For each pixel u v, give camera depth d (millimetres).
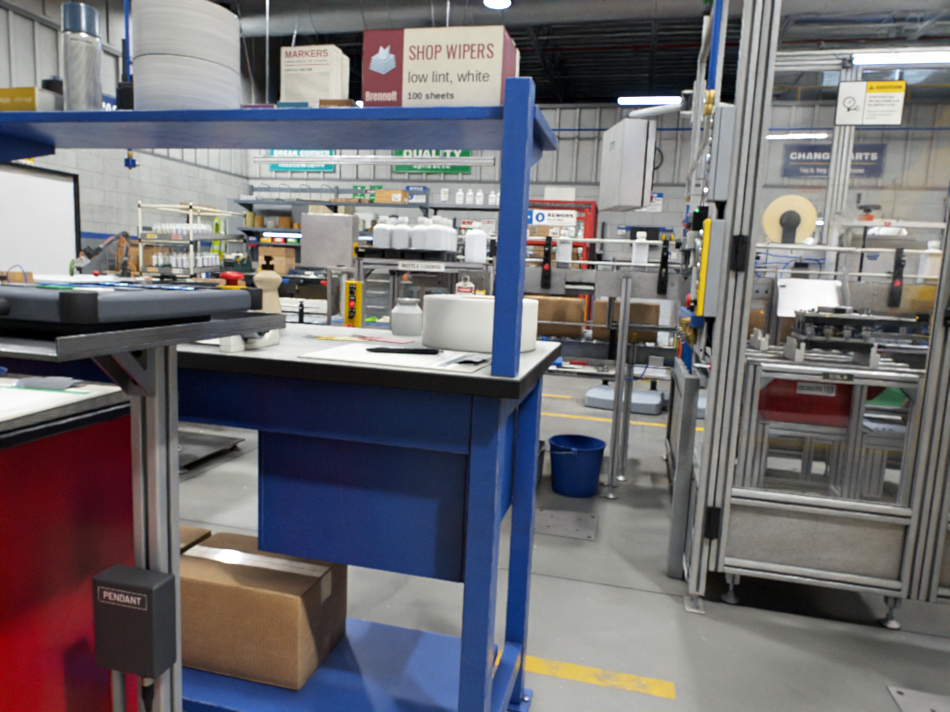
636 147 3841
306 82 1229
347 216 4122
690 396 2235
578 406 5251
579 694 1657
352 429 1124
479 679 1117
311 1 9259
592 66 15045
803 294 2799
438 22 8973
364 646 1479
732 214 1935
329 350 1203
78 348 552
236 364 1112
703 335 2176
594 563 2412
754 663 1827
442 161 6602
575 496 3104
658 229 9600
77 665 905
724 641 1932
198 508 2756
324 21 9286
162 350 793
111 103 8201
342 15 9177
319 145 1306
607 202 4093
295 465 1210
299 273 7906
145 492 821
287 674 1312
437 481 1146
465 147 1253
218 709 1262
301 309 3715
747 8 1851
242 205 8026
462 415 1074
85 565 905
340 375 1068
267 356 1116
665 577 2326
